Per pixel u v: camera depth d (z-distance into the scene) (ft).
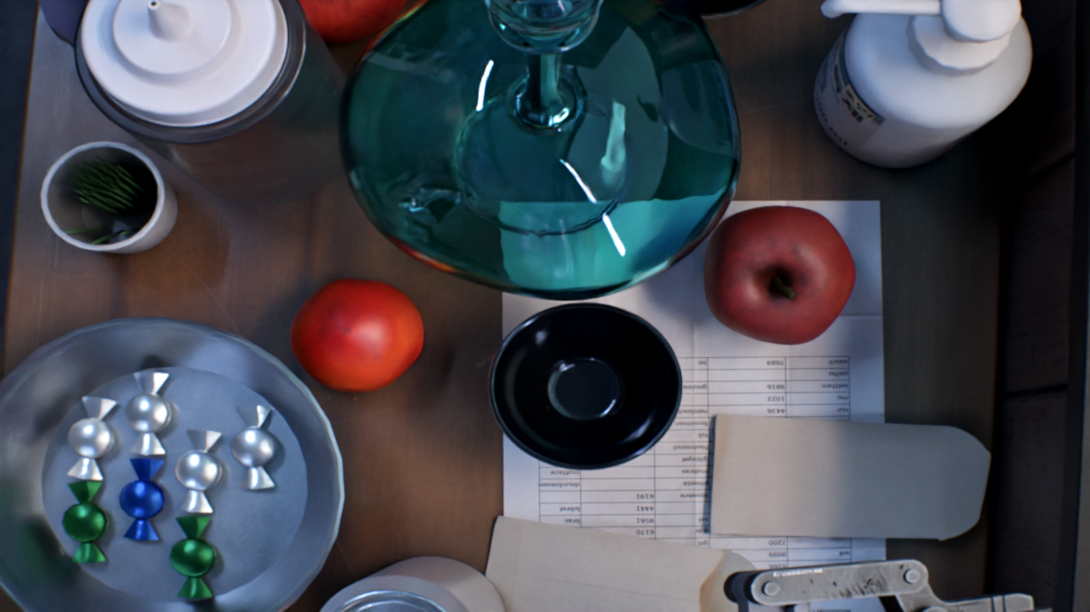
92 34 2.344
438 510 3.027
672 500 3.025
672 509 3.023
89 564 3.007
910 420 3.037
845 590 2.089
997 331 3.050
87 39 2.344
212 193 3.070
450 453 3.034
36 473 3.007
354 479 3.031
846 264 2.879
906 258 3.059
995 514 3.039
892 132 2.773
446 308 3.054
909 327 3.049
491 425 3.038
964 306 3.052
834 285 2.856
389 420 3.039
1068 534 2.565
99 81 2.342
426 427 3.038
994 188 3.068
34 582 2.894
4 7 5.769
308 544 2.933
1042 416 2.779
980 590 3.013
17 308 3.055
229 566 3.007
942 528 2.978
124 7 2.309
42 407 2.968
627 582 2.970
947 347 3.046
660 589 2.960
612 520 3.022
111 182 2.946
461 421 3.039
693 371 3.042
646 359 2.929
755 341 3.045
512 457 3.031
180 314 3.054
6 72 5.752
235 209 3.068
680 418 3.035
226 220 3.067
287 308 3.054
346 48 3.090
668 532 3.020
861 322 3.048
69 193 2.987
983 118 2.661
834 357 3.043
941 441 2.992
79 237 2.946
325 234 3.064
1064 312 2.684
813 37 3.090
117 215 3.055
